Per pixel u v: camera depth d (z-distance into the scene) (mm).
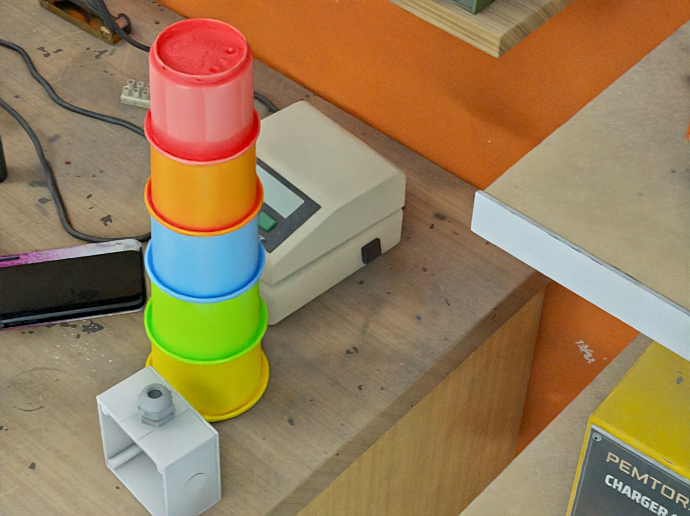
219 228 1059
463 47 1333
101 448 1177
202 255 1074
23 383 1221
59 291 1254
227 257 1082
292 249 1219
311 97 1491
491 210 758
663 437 888
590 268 731
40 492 1146
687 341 712
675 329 713
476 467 1509
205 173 1019
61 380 1224
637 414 900
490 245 1351
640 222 748
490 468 1546
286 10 1477
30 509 1134
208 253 1073
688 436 889
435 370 1261
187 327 1130
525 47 1281
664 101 816
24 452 1172
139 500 1141
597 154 783
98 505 1139
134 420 1090
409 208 1382
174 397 1107
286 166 1263
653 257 730
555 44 1255
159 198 1056
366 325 1277
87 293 1263
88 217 1360
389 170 1268
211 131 995
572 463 1032
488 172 1402
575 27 1230
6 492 1145
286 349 1256
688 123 803
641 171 775
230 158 1012
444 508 1495
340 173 1260
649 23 1175
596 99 815
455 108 1385
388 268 1326
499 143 1370
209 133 996
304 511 1219
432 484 1430
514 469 1027
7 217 1357
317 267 1261
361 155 1280
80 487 1150
